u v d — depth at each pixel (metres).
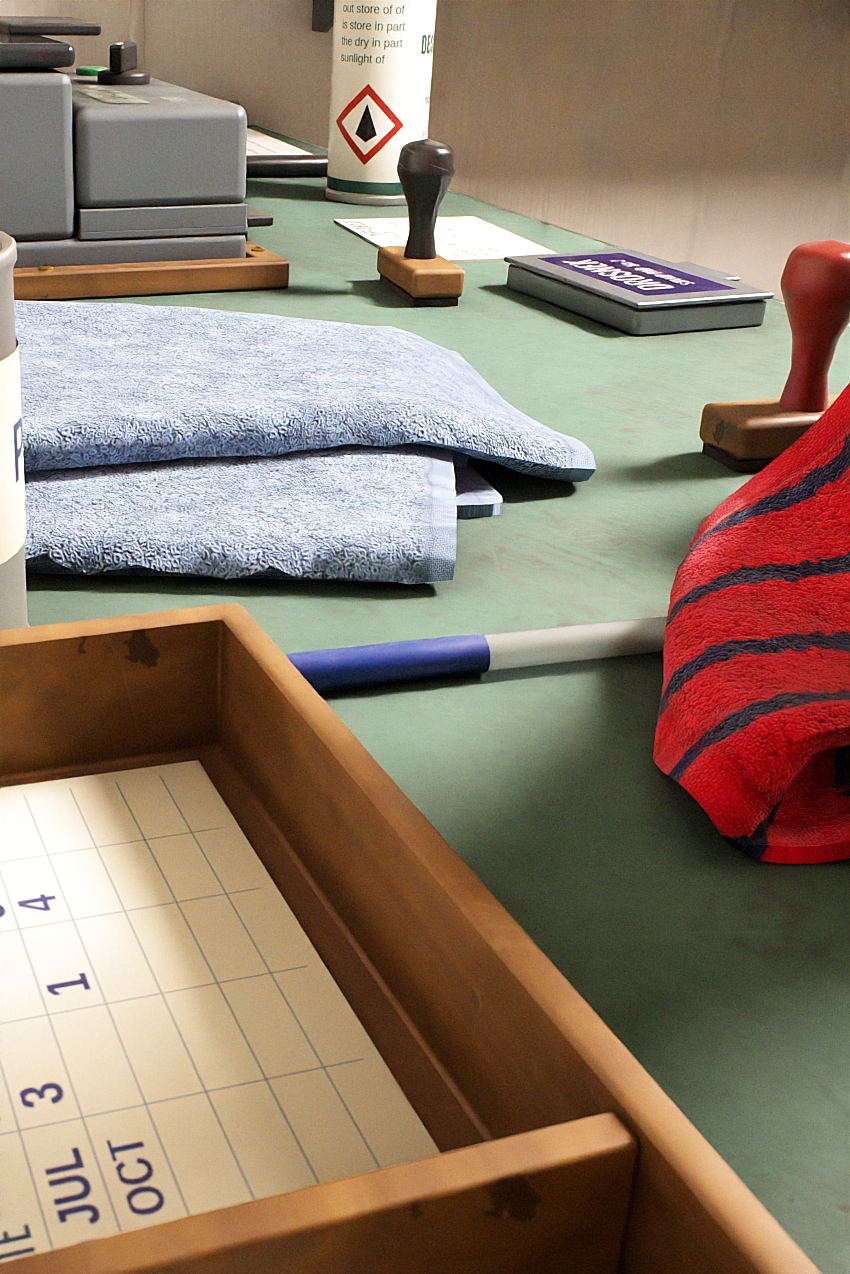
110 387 0.469
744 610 0.336
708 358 0.647
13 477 0.341
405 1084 0.226
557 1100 0.196
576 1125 0.179
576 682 0.361
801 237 1.654
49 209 0.717
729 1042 0.244
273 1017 0.237
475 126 1.481
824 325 0.496
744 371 0.628
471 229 0.912
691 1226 0.170
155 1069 0.226
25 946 0.252
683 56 1.524
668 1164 0.173
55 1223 0.198
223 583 0.412
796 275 0.493
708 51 1.531
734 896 0.282
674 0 1.497
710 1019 0.249
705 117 1.559
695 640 0.331
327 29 1.361
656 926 0.272
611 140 1.534
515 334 0.679
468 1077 0.221
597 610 0.401
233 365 0.494
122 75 0.803
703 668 0.321
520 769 0.323
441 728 0.339
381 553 0.404
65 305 0.548
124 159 0.719
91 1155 0.210
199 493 0.433
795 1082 0.236
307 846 0.275
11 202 0.710
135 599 0.401
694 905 0.279
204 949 0.253
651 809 0.309
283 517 0.420
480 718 0.344
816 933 0.272
